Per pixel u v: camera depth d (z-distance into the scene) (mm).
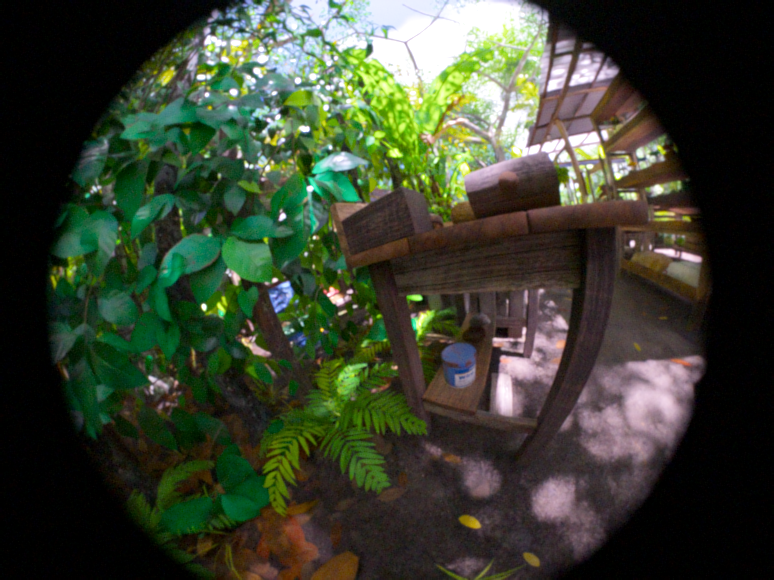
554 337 586
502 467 241
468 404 308
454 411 329
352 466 267
